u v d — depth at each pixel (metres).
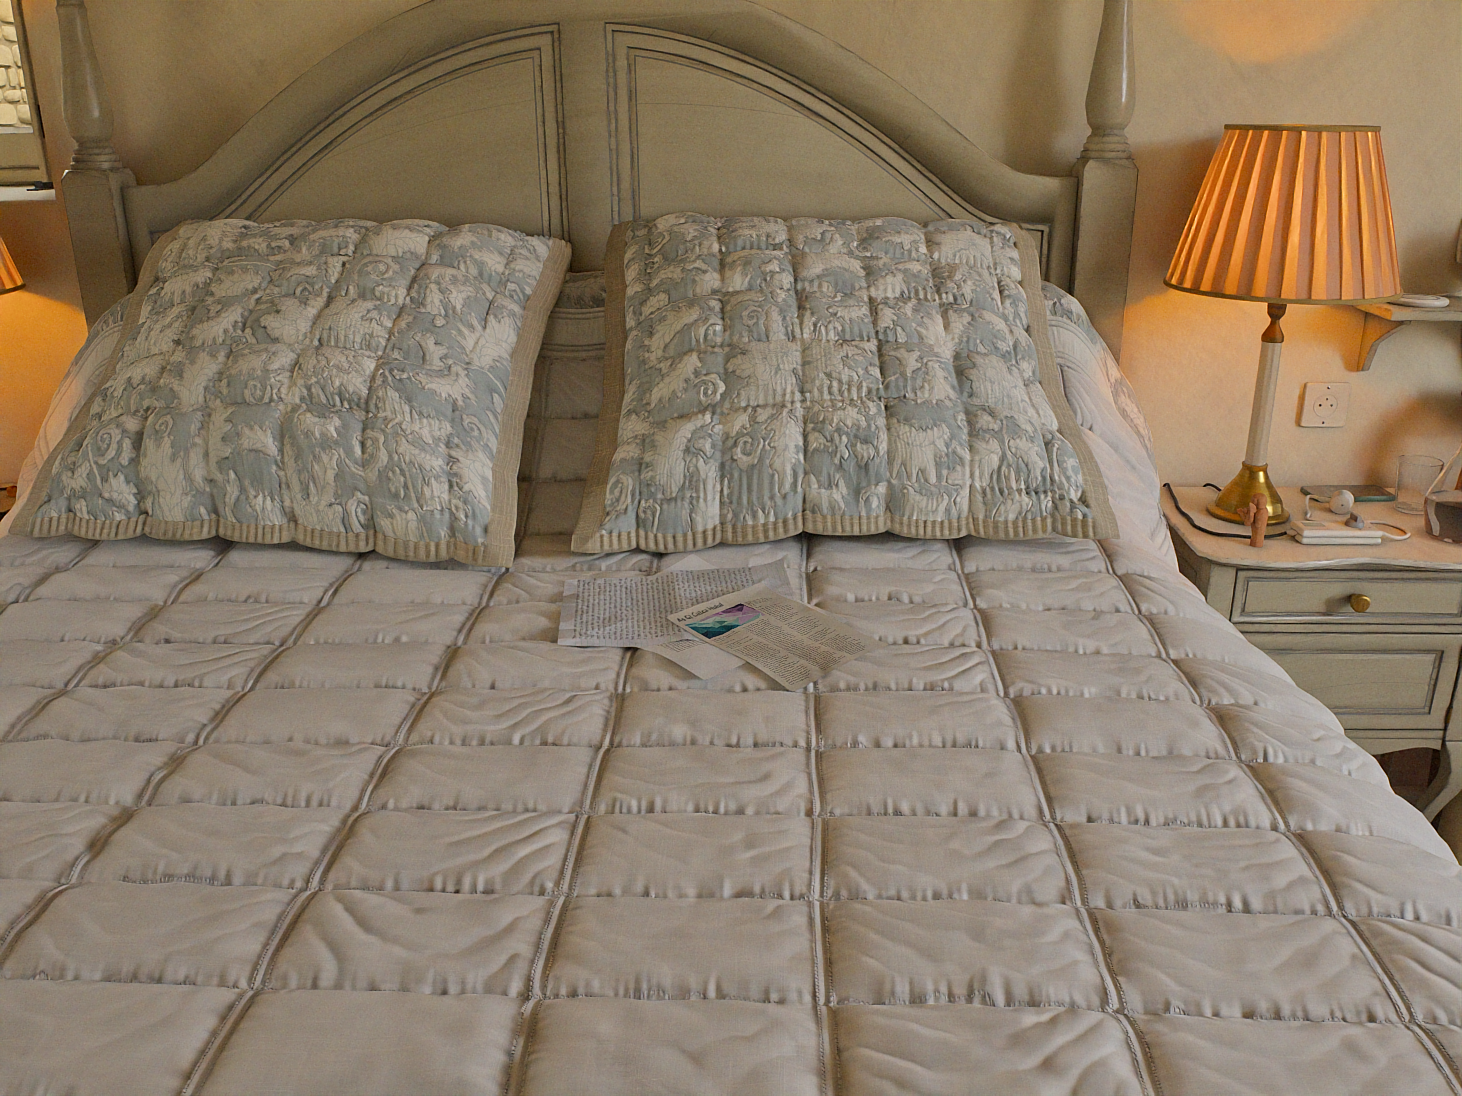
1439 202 2.079
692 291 1.685
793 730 1.167
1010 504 1.572
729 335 1.623
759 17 1.927
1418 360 2.176
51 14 2.063
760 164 2.012
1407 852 0.990
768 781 1.073
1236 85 2.029
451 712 1.197
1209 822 1.035
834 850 0.978
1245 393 2.211
